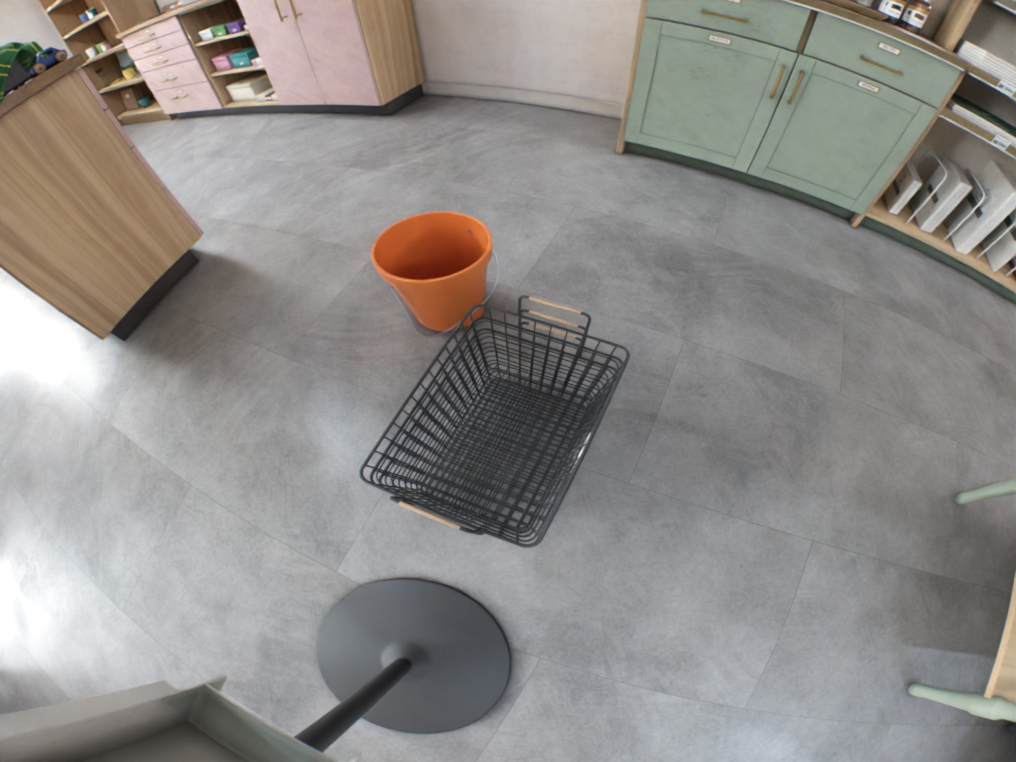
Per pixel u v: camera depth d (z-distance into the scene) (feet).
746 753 1.875
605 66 4.744
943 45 2.095
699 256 4.011
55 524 2.680
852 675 2.082
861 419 3.108
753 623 2.392
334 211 4.496
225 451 3.091
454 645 2.340
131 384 3.425
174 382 3.423
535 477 2.982
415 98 5.999
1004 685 1.212
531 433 3.144
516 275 3.895
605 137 5.202
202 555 2.663
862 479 2.852
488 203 4.444
